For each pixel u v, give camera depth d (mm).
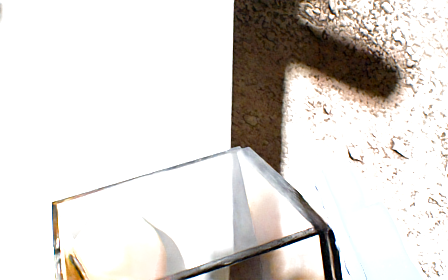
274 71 973
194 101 423
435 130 906
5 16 312
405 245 126
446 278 989
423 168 936
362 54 903
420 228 983
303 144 1005
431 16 843
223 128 450
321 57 935
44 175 356
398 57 879
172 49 398
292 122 996
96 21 353
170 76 403
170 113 411
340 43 912
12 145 336
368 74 909
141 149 402
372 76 906
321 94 955
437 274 998
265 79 982
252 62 977
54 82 344
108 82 370
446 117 892
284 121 998
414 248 1001
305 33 930
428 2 838
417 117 908
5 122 329
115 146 387
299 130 997
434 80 878
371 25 877
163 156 417
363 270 123
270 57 968
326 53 930
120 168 394
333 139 974
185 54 407
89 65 358
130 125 391
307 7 917
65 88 351
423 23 851
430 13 842
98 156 380
